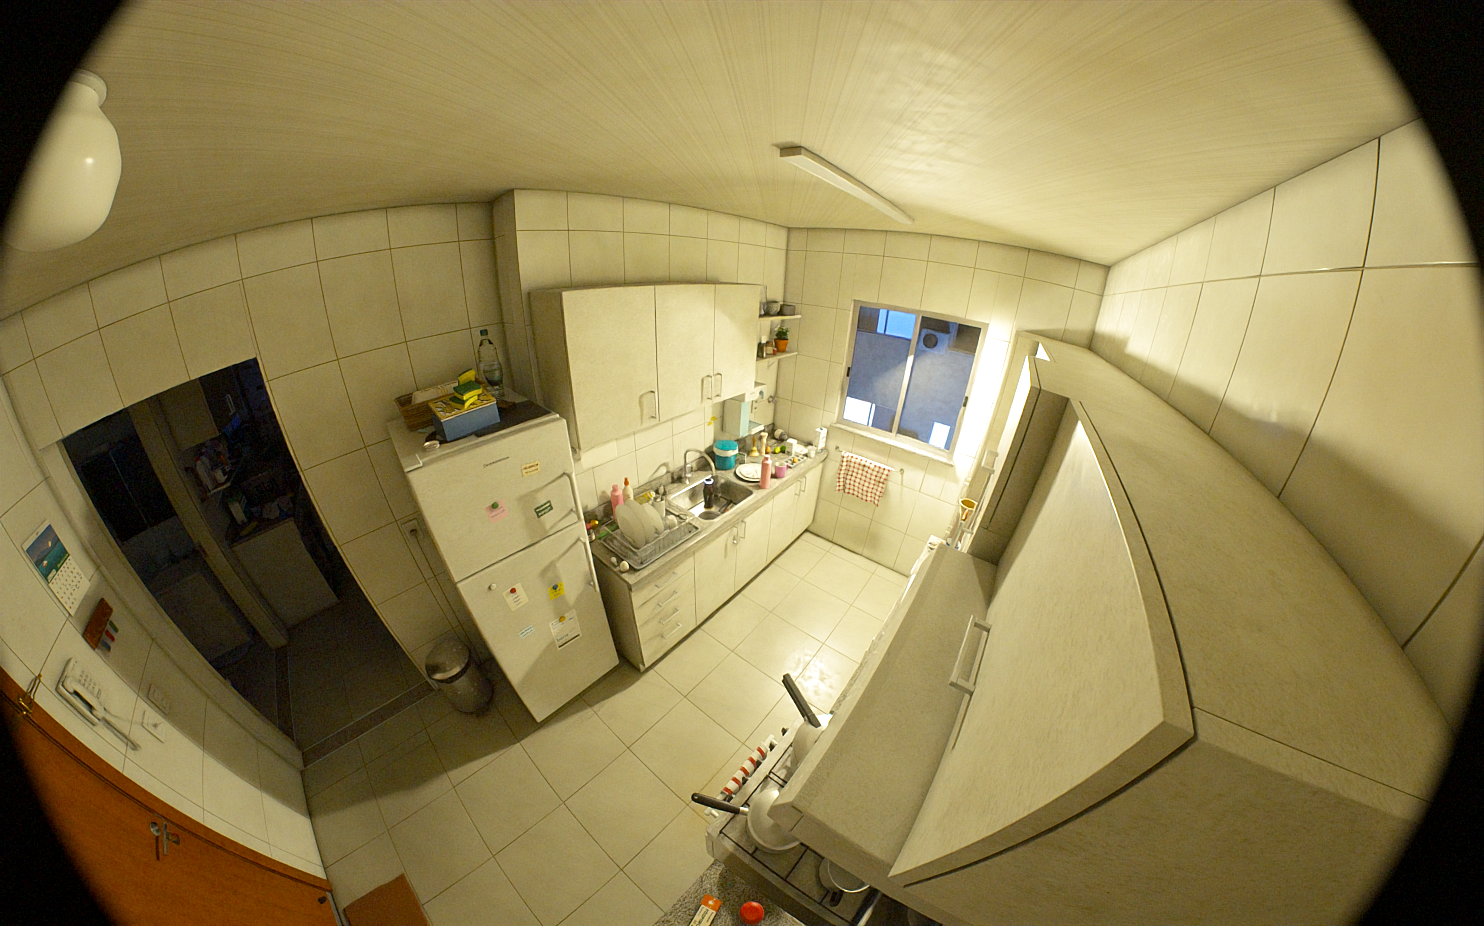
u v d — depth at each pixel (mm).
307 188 578
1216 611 124
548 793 1500
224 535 1448
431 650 1714
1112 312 1310
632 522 1820
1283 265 234
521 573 1430
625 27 339
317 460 1138
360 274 1062
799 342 2938
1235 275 374
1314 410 190
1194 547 174
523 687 1599
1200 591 139
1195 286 544
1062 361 936
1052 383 602
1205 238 483
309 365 1017
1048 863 132
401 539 1539
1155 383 746
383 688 1780
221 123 183
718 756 1783
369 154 545
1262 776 51
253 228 657
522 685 1591
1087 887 115
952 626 556
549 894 1073
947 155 736
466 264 1395
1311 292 183
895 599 2833
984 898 179
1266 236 265
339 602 2269
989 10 225
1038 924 149
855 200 1451
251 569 1634
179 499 1074
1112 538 208
